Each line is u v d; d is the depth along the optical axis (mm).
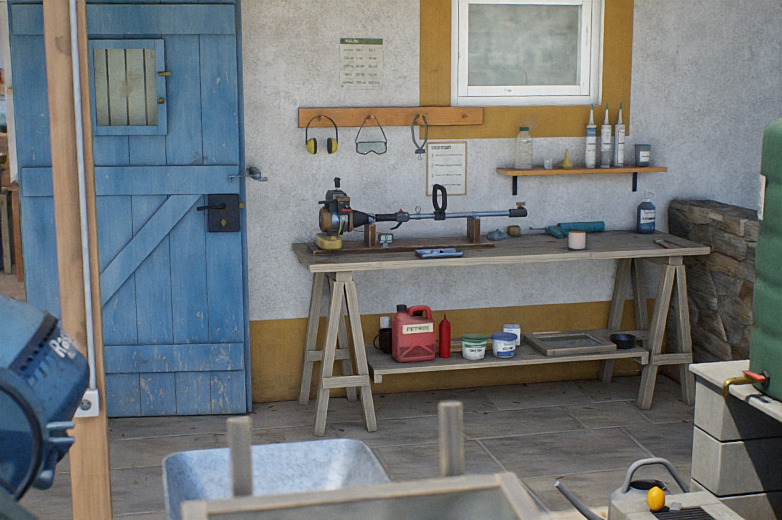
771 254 3459
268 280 5394
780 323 3434
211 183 5049
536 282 5725
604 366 5799
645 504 3686
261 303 5406
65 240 3396
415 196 5490
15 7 4829
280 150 5292
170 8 4890
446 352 5171
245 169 5270
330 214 5061
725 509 3642
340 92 5309
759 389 3564
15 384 2448
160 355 5176
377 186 5435
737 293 5195
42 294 5093
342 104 5322
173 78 4966
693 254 5237
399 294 5563
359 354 4972
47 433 2485
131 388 5213
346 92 5315
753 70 5794
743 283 5119
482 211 5586
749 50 5768
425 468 4614
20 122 4941
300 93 5265
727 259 5264
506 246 5274
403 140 5424
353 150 5375
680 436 4994
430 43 5365
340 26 5252
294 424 5166
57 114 3324
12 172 8713
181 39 4938
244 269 5180
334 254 5066
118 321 5148
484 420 5221
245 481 2005
